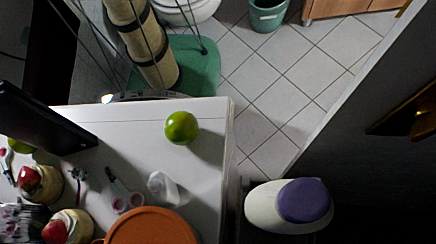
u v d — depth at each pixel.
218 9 1.328
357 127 0.294
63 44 1.002
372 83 0.211
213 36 1.321
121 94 0.630
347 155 0.393
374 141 0.325
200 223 0.391
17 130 0.356
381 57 0.181
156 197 0.339
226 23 1.308
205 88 1.133
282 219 0.270
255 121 1.216
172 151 0.416
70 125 0.384
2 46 1.363
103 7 1.332
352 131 0.307
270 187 0.292
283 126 1.177
